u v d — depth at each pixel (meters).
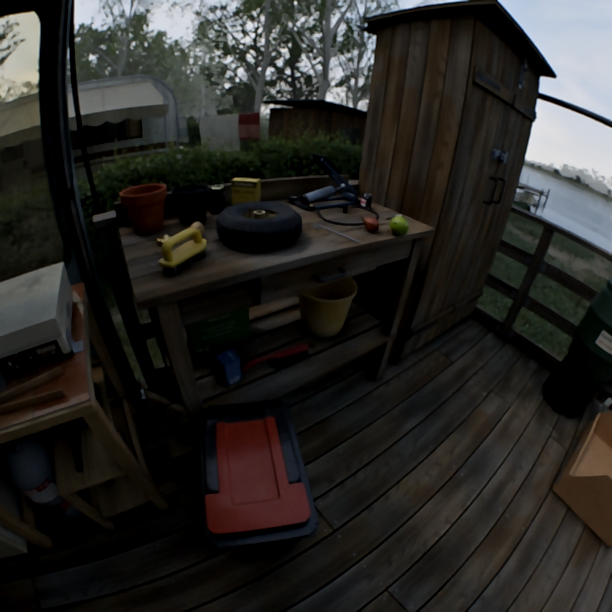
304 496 0.615
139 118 3.024
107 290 2.918
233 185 1.040
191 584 0.705
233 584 0.733
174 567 0.743
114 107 2.913
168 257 0.659
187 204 0.914
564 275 1.506
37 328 0.520
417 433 1.322
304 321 1.360
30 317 0.527
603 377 1.155
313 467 1.159
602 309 1.116
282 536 0.576
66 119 0.665
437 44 0.894
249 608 0.666
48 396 0.491
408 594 0.721
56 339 0.562
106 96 3.313
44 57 0.499
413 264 1.214
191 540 0.843
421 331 1.593
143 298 0.600
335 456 1.209
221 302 0.760
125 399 1.156
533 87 1.155
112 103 3.088
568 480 0.925
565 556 0.713
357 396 1.499
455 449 1.244
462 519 0.957
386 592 0.734
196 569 0.755
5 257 2.027
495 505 0.992
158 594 0.643
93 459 0.703
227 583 0.733
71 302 0.745
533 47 0.840
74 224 0.855
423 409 1.443
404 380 1.608
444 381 1.612
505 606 0.609
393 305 1.335
